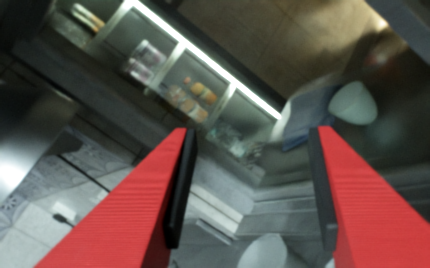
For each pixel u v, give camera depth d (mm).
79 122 917
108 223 74
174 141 99
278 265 873
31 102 479
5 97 478
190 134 102
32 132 459
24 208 1953
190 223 1055
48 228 1983
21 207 1948
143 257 66
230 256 1029
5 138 449
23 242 1925
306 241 855
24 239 1929
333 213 78
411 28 426
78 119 917
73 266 65
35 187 1627
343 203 75
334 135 97
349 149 91
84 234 71
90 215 76
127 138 959
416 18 415
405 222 70
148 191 81
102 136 934
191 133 103
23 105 473
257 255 949
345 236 69
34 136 459
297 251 856
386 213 72
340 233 74
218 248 1095
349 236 68
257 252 956
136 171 88
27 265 1915
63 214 1675
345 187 79
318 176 87
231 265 1002
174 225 78
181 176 89
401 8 413
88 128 923
